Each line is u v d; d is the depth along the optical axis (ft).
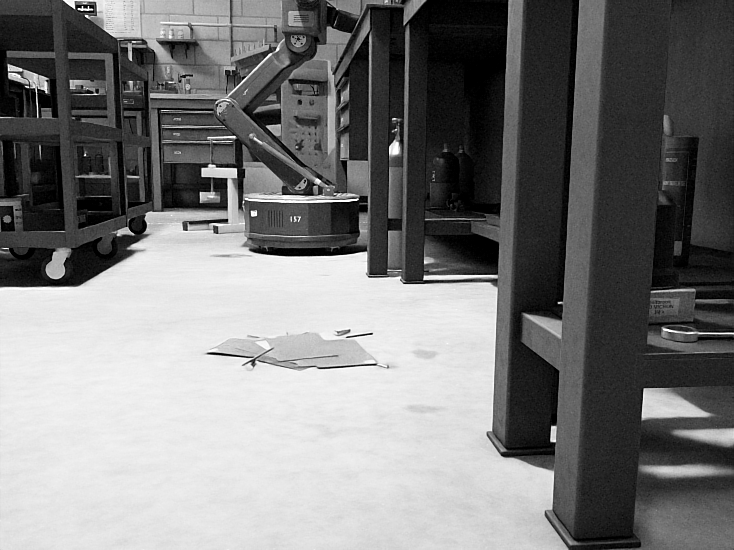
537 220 2.894
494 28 7.522
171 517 2.495
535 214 2.889
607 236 2.149
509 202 2.946
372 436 3.248
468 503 2.614
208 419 3.447
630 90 2.084
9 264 8.528
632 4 2.044
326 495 2.669
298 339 4.906
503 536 2.384
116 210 9.734
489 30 7.519
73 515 2.504
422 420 3.455
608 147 2.105
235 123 9.479
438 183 9.188
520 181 2.860
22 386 3.929
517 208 2.878
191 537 2.364
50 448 3.086
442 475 2.847
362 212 17.919
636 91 2.087
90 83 18.745
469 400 3.752
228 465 2.926
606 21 2.048
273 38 19.082
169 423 3.391
